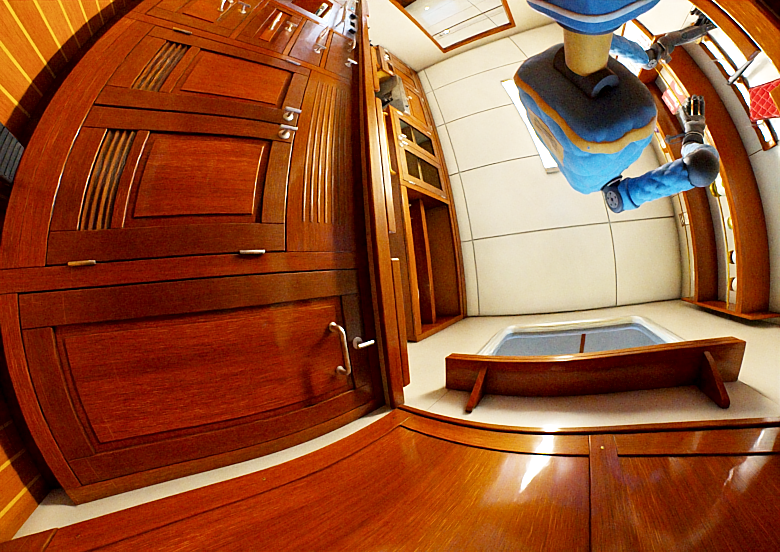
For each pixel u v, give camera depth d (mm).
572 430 201
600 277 874
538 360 399
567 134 283
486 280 1478
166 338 173
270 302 340
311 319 403
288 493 166
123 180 96
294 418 330
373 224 491
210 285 252
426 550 82
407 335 1144
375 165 504
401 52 1264
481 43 994
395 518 140
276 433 289
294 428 323
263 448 255
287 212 373
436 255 1642
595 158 259
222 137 245
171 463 98
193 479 110
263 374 308
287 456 269
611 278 809
